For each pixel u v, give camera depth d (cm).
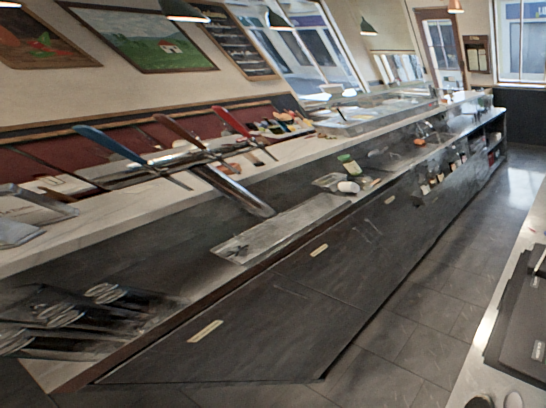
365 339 134.0
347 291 116.7
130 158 57.7
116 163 60.5
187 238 86.0
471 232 213.6
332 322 112.5
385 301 154.3
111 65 181.6
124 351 55.5
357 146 144.4
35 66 156.2
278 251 82.2
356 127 130.8
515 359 39.4
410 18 317.7
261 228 91.1
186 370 66.8
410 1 301.6
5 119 152.5
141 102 197.8
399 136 176.8
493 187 284.6
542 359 39.5
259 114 269.1
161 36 198.7
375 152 156.3
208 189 81.7
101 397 111.1
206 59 224.7
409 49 350.8
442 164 177.4
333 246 102.8
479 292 160.5
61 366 51.5
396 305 151.9
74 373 50.4
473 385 47.5
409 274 173.1
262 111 271.1
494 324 49.7
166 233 81.0
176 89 213.1
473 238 206.8
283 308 88.6
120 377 55.9
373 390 113.9
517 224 223.8
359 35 362.1
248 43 249.0
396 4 308.3
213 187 78.2
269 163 100.7
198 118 227.1
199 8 213.7
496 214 237.4
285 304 89.0
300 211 97.9
